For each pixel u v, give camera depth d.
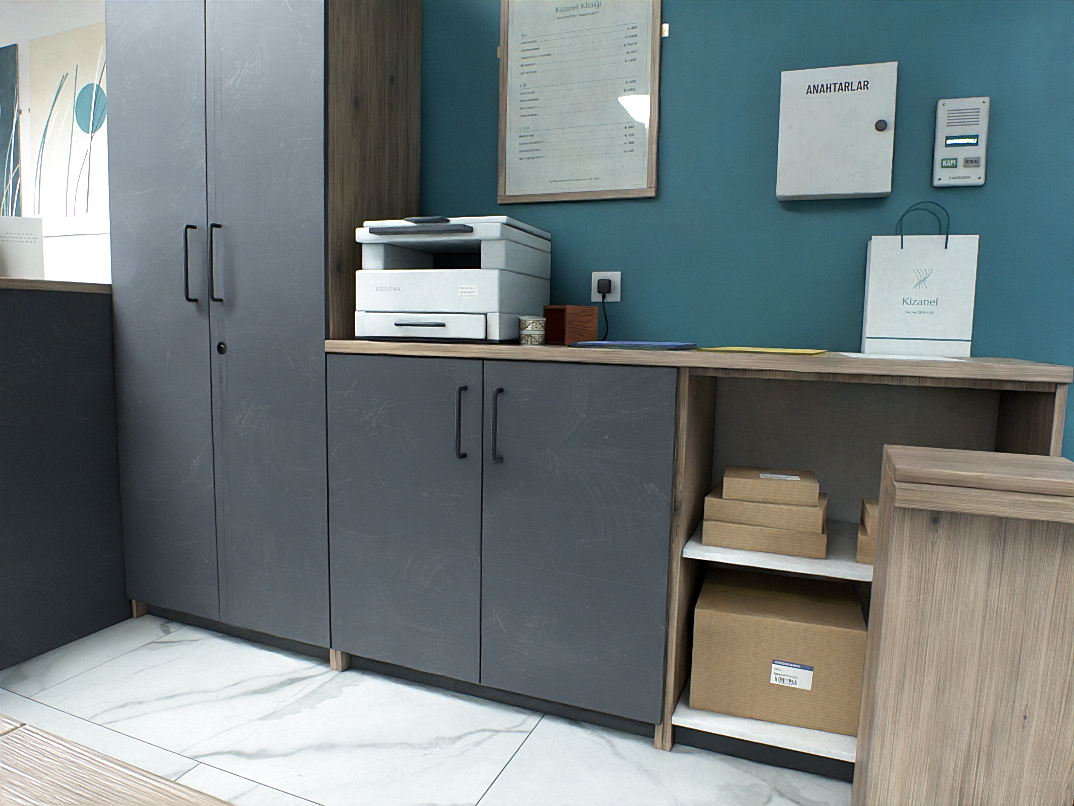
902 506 1.061
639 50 1.863
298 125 1.757
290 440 1.861
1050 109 1.547
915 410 1.695
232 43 1.812
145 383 2.046
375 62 1.899
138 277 2.017
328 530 1.847
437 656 1.752
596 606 1.579
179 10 1.870
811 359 1.357
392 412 1.732
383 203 1.979
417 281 1.715
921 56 1.633
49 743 0.330
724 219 1.839
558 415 1.570
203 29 1.844
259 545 1.938
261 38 1.775
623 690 1.575
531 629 1.646
